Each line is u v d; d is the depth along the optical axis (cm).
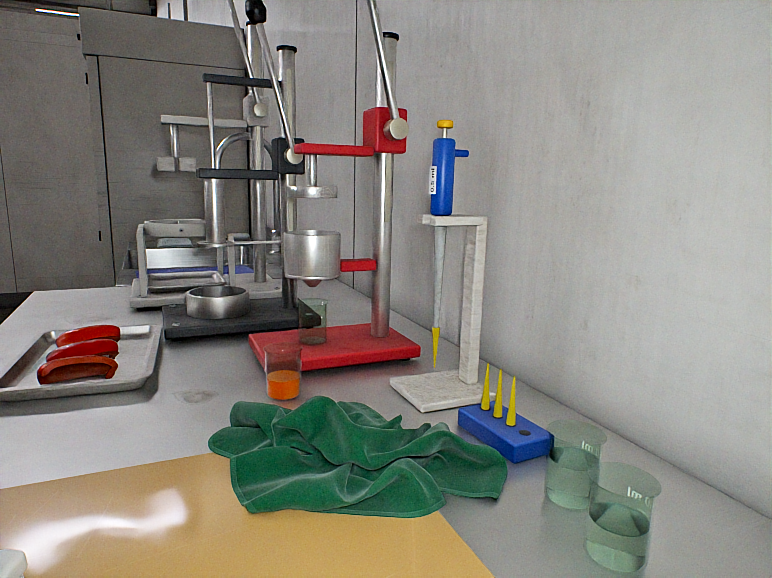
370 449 44.4
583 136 57.6
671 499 43.4
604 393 57.0
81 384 59.6
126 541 36.8
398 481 42.2
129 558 35.2
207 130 240.8
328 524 39.1
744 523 40.5
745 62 41.7
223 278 113.1
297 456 45.4
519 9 66.1
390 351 73.1
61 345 73.9
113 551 35.8
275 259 168.5
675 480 46.2
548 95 62.3
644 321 51.8
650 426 51.9
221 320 85.8
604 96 54.7
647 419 52.1
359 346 73.9
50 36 427.8
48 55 429.8
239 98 243.6
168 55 228.9
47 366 60.4
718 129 44.0
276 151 88.3
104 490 42.7
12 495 41.8
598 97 55.4
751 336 42.5
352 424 44.4
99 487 43.1
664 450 50.6
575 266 59.9
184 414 56.9
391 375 69.7
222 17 304.1
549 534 38.7
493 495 42.4
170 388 63.8
